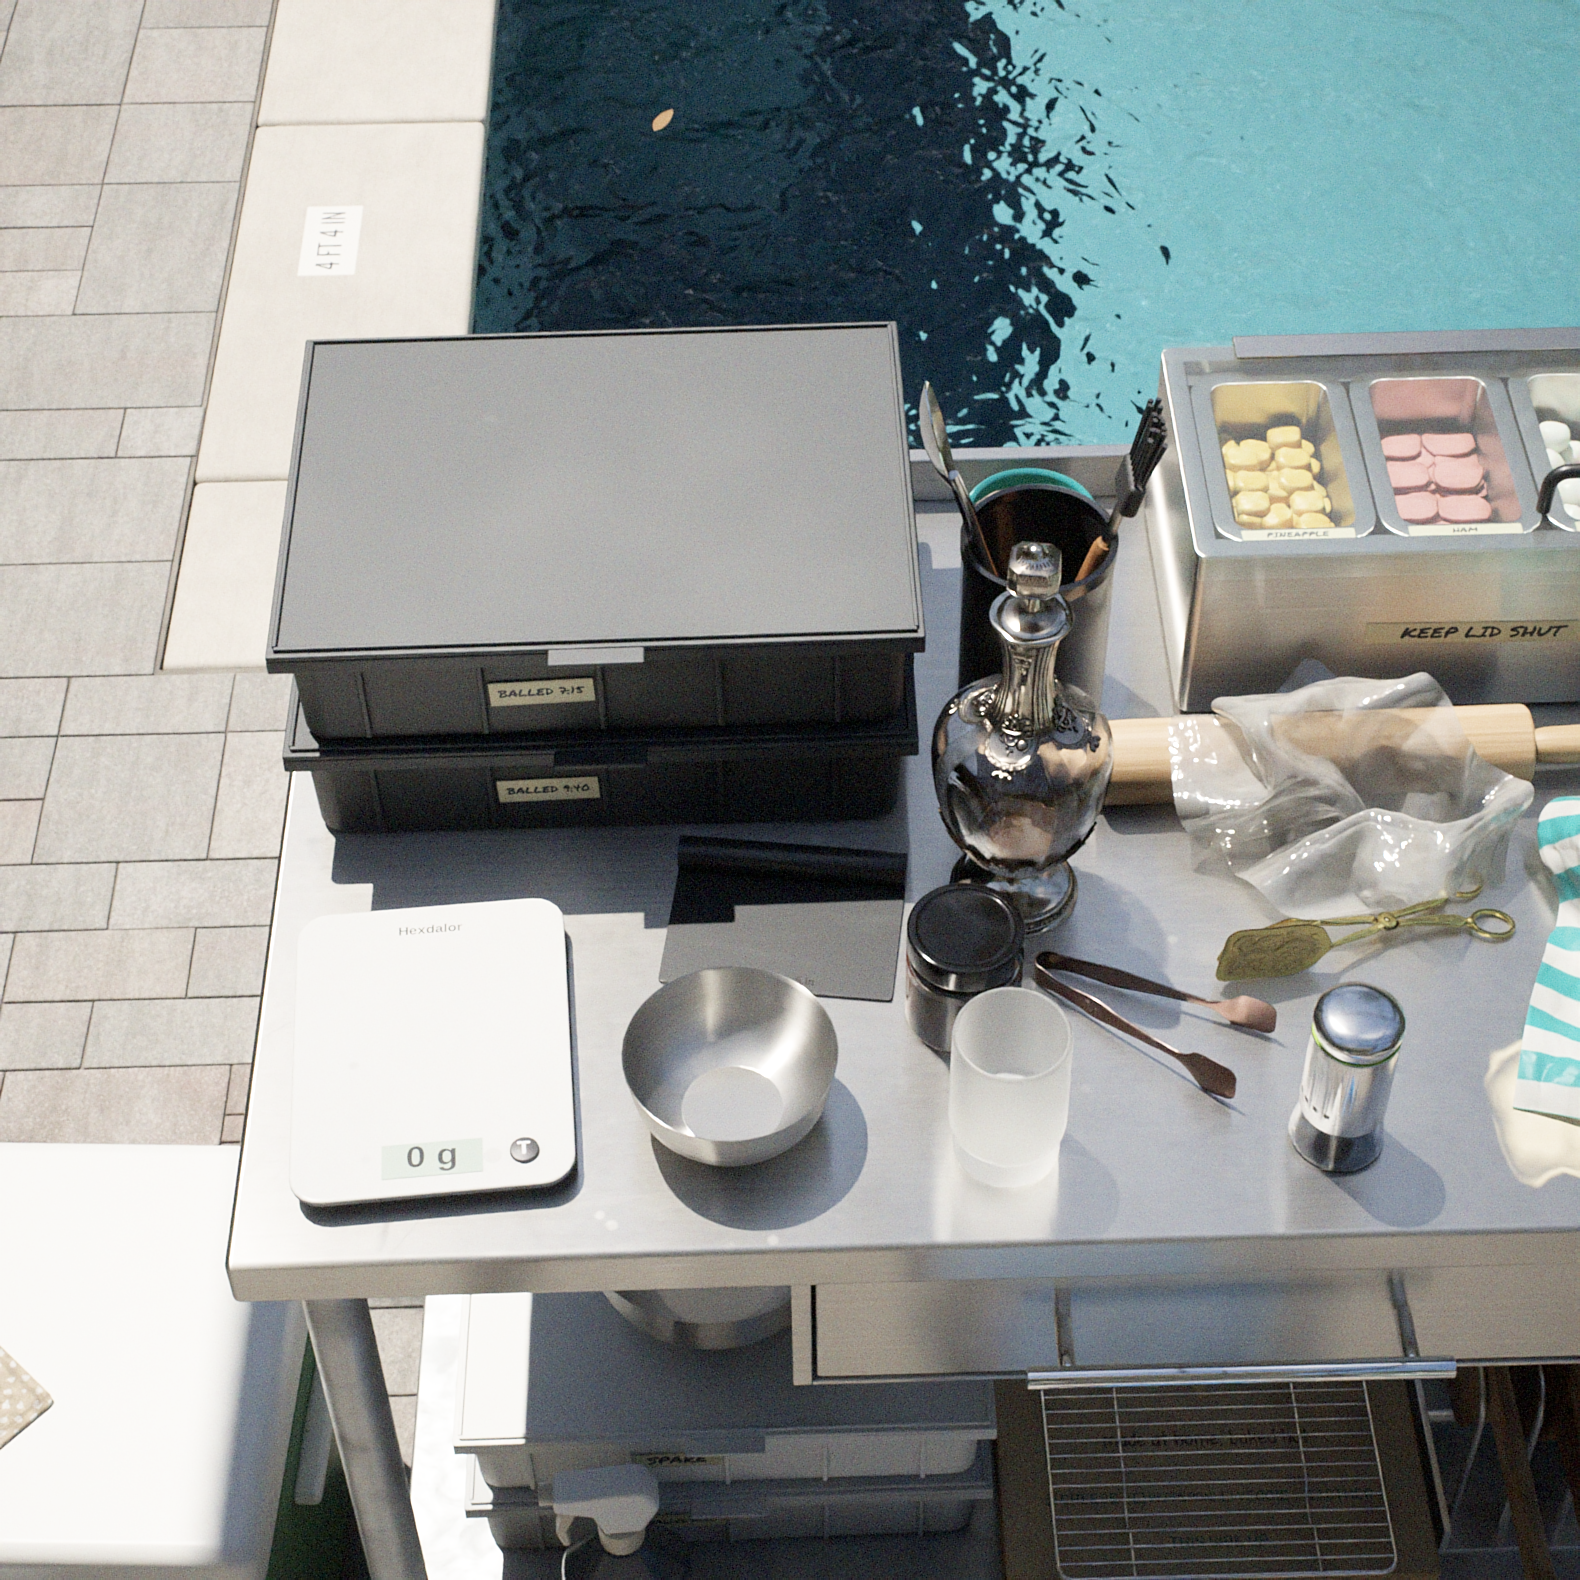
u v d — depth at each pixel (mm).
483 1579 2240
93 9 4213
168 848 3096
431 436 1886
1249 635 1895
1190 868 1860
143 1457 2148
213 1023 2933
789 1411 2137
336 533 1822
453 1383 2359
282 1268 1662
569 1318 2193
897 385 1917
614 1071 1752
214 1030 2927
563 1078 1727
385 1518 1951
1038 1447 2263
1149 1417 2281
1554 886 1847
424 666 1756
